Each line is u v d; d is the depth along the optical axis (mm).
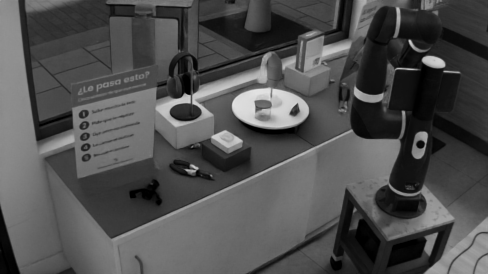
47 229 2238
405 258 2212
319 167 2370
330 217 2628
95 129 1884
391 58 2204
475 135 3331
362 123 2011
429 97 1885
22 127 1963
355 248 2298
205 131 2223
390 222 2066
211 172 2067
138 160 2091
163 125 2213
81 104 1786
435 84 1860
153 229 1842
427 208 2141
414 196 2080
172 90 2122
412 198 2078
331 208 2595
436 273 1336
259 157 2162
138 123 1975
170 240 1922
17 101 1904
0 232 2083
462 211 2861
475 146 3381
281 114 2335
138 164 2083
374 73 1895
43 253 2275
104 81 1779
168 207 1887
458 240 2664
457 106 3381
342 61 2935
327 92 2633
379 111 1996
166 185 1987
